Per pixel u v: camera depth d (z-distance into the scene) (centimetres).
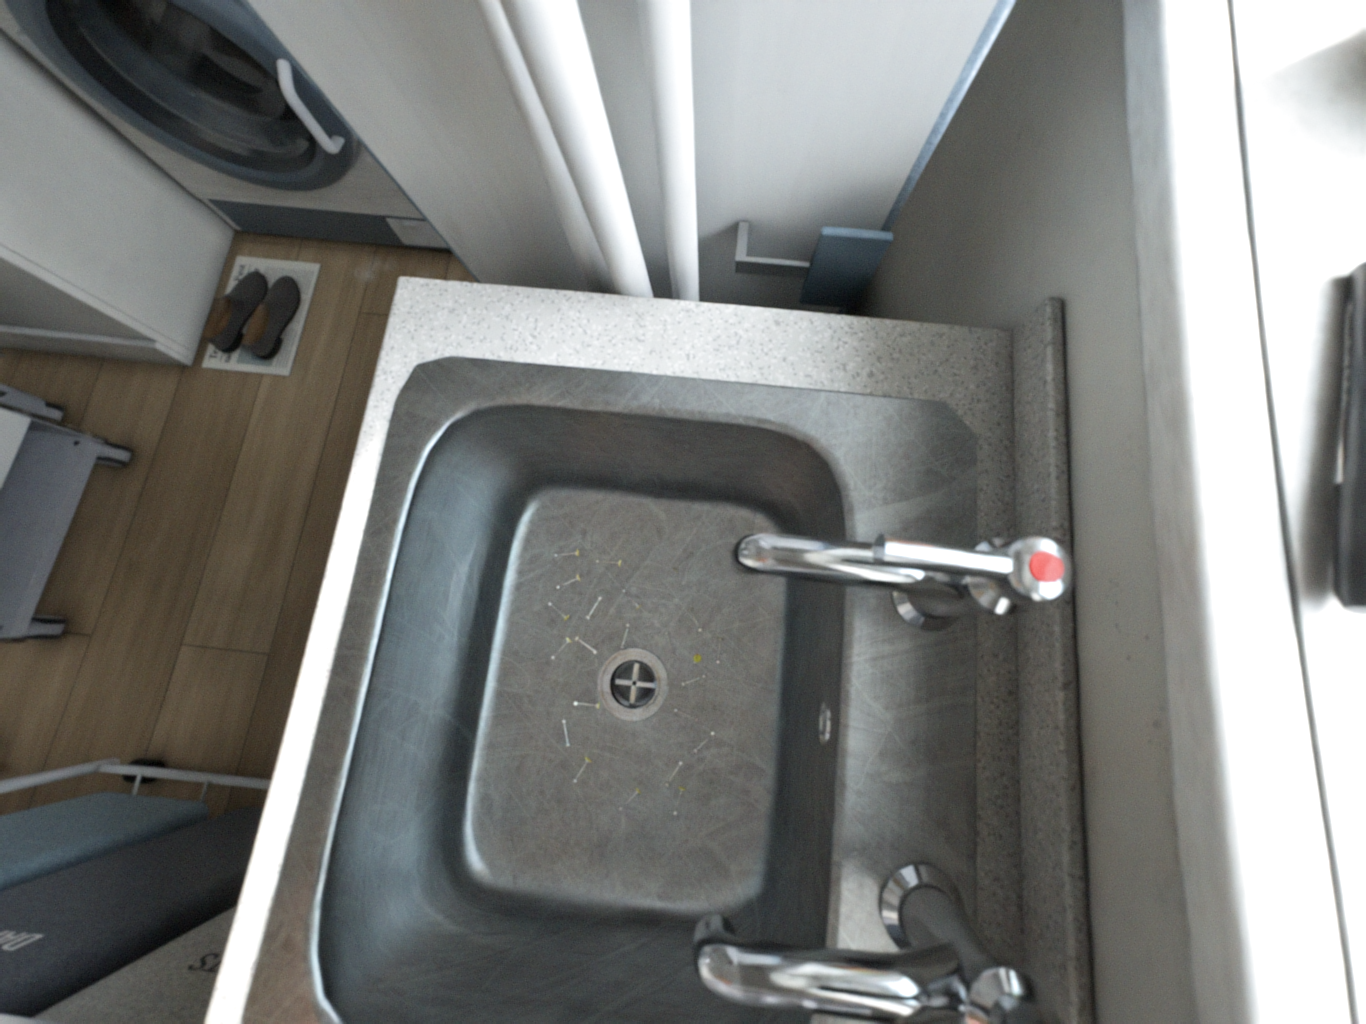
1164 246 25.0
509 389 41.7
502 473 51.6
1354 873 19.1
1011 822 34.9
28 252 107.7
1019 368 40.5
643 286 42.9
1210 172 25.2
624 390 41.5
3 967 56.7
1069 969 29.5
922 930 29.5
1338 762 19.8
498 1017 36.1
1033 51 46.1
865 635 37.3
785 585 55.1
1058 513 34.6
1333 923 18.9
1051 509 34.9
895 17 26.8
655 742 53.2
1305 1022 18.2
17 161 105.1
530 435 46.9
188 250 136.9
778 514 55.3
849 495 39.4
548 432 46.2
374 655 37.9
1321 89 26.0
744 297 56.4
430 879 46.0
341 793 36.0
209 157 116.6
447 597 47.0
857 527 38.9
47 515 120.4
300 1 29.5
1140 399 30.0
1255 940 18.8
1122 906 27.9
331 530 130.4
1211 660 20.8
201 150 115.5
